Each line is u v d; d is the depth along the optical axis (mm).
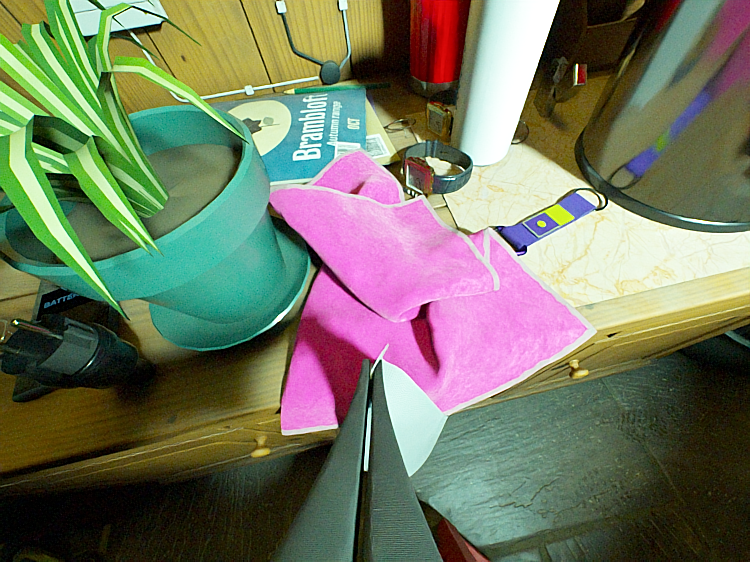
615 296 230
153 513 889
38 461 201
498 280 224
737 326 645
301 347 219
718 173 213
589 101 371
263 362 225
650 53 212
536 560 771
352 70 447
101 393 222
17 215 155
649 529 788
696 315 399
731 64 175
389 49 430
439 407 227
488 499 846
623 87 241
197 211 169
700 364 994
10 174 71
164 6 345
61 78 147
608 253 251
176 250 136
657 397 950
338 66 431
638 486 835
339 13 384
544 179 304
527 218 278
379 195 290
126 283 137
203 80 414
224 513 875
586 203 274
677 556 757
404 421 187
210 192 180
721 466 846
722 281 231
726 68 178
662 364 1002
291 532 70
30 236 156
